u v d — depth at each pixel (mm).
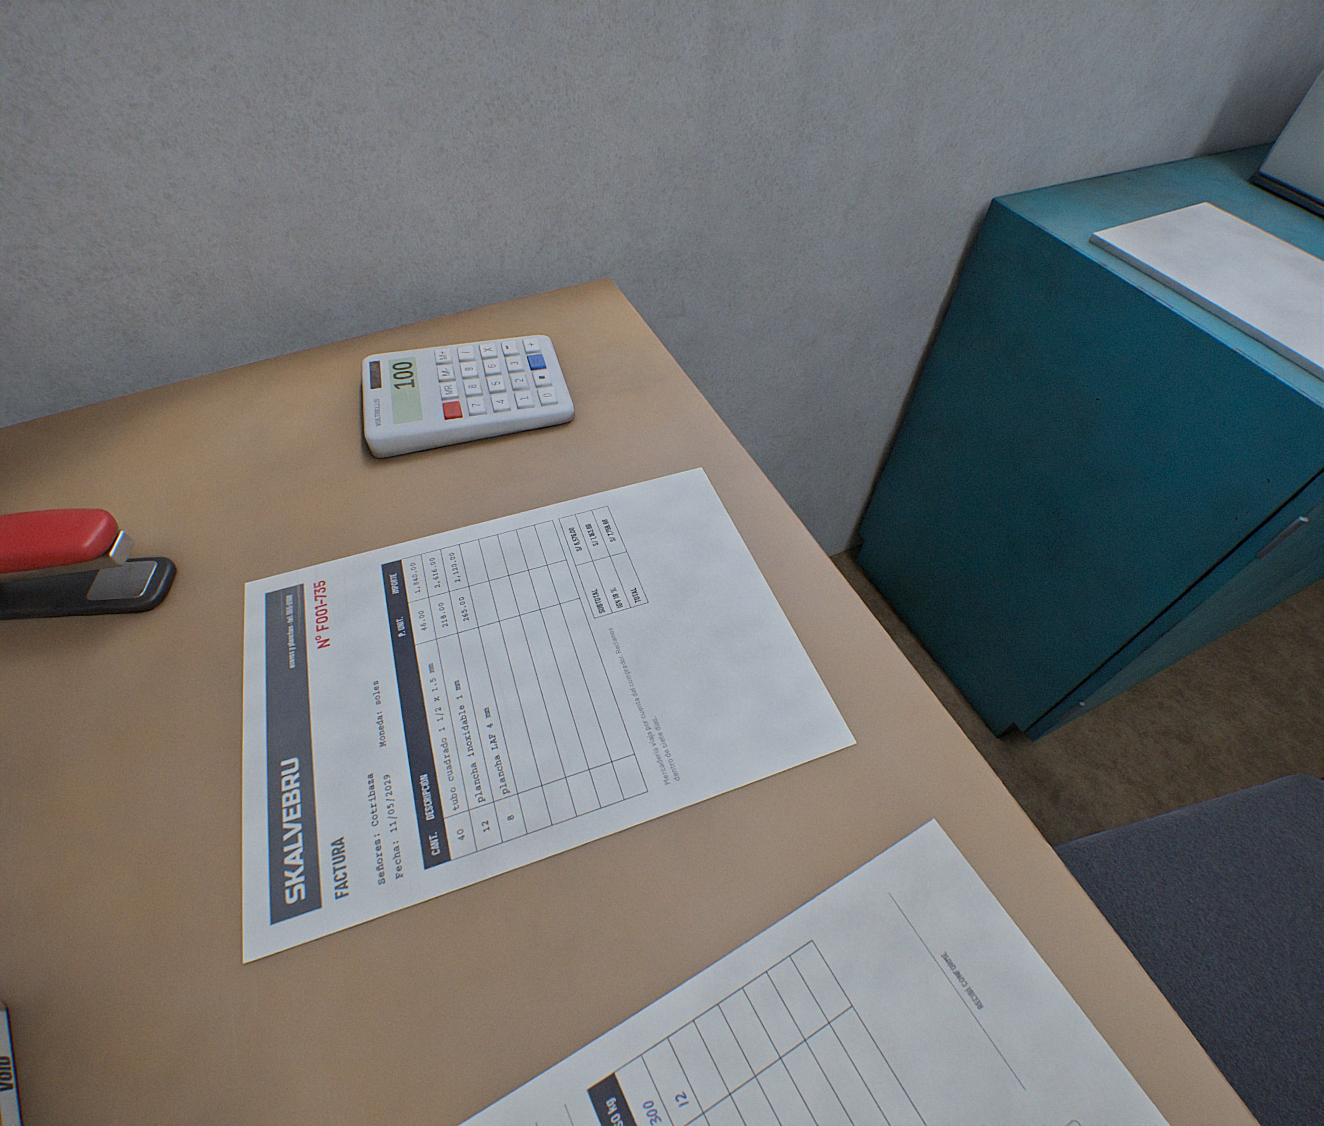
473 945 279
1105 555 810
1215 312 641
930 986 271
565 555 407
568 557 406
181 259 491
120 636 367
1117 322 701
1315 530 704
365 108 472
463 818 310
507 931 282
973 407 928
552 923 285
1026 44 663
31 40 371
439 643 368
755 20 540
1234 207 795
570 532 418
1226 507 660
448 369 488
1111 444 755
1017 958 277
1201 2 713
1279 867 587
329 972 271
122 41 389
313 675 354
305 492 436
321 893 289
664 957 277
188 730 334
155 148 435
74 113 403
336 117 468
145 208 458
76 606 370
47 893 286
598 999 268
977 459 954
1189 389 656
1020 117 731
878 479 1207
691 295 724
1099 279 703
